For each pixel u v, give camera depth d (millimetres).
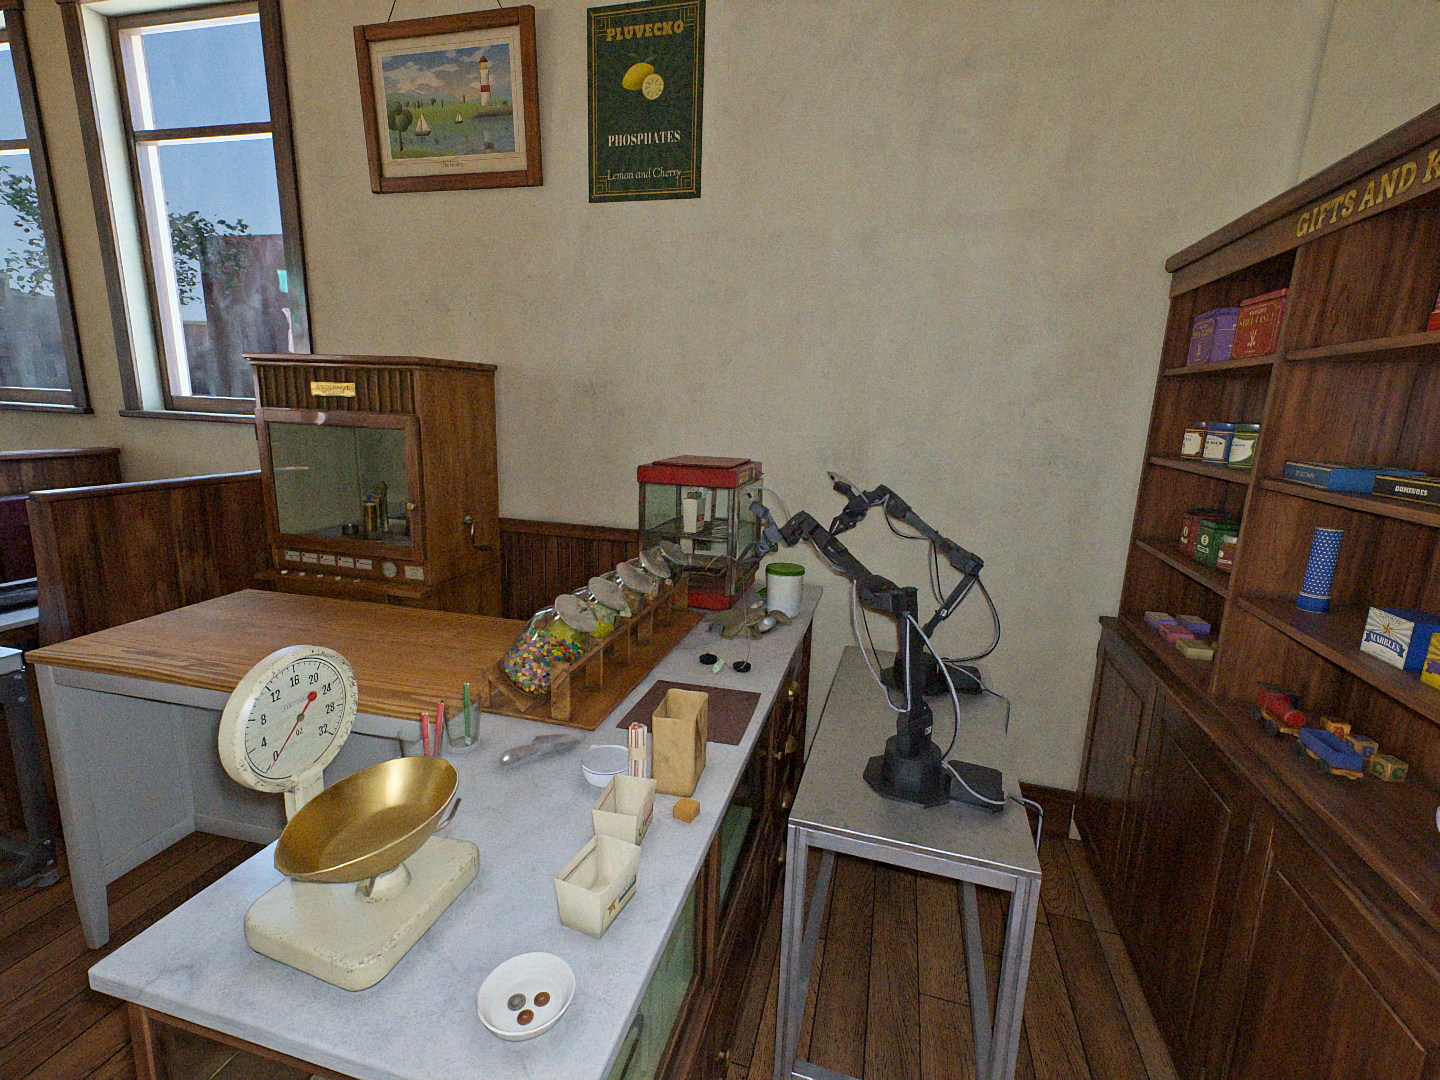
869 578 1561
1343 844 1156
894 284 2391
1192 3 2031
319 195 2960
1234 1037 1376
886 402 2472
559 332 2773
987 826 1389
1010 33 2165
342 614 2124
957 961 1994
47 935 2001
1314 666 1591
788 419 2582
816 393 2535
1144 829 1885
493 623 2085
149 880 2222
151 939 877
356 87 2817
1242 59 2024
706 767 1313
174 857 2329
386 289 2957
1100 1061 1713
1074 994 1901
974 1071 1672
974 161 2255
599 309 2707
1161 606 2314
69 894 2158
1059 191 2206
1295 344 1488
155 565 2422
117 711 1941
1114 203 2172
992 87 2204
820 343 2497
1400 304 1429
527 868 1020
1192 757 1650
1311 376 1490
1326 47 1958
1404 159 1166
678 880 1004
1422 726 1343
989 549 2470
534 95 2576
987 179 2255
